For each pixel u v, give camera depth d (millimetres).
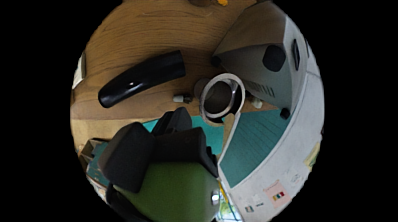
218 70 175
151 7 71
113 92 91
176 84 165
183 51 138
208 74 173
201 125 398
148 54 122
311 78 236
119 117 153
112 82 87
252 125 1173
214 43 144
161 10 83
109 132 943
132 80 96
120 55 100
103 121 830
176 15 98
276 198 402
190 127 105
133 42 99
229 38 113
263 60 51
